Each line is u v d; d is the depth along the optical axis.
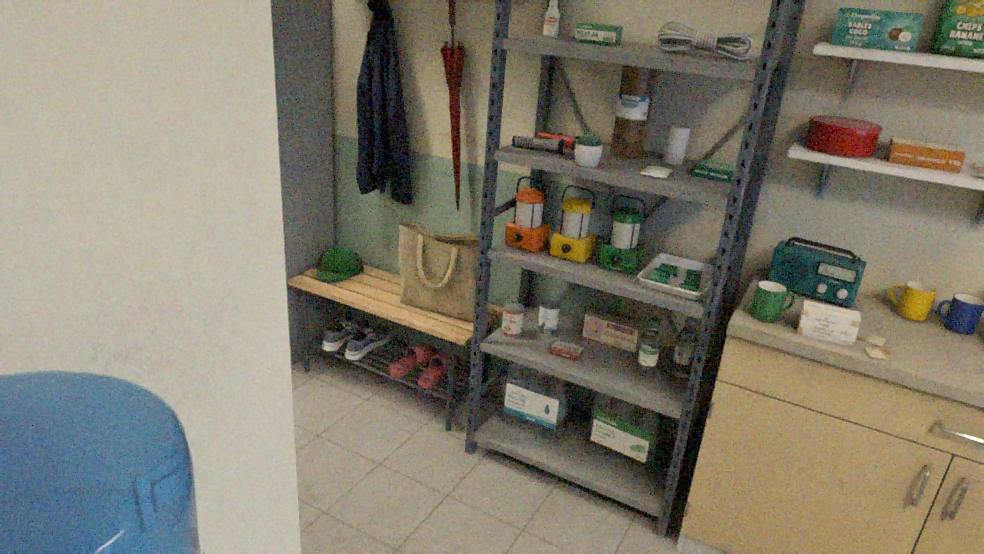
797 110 2.095
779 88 2.053
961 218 1.977
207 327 0.858
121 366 0.764
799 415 1.912
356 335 3.033
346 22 2.804
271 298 0.945
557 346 2.435
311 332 3.238
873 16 1.835
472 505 2.424
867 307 2.065
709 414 2.040
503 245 2.375
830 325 1.825
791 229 2.215
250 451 0.988
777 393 1.923
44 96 0.621
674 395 2.246
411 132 2.822
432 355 3.008
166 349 0.812
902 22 1.810
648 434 2.411
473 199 2.777
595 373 2.336
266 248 0.912
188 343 0.838
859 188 2.081
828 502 1.953
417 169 2.866
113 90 0.675
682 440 2.190
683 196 1.937
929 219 2.017
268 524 1.068
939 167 1.825
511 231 2.340
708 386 2.479
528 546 2.268
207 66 0.762
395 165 2.863
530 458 2.531
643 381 2.311
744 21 2.088
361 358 3.000
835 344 1.829
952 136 1.924
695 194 1.918
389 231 3.050
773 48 1.704
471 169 2.736
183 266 0.802
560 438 2.648
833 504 1.947
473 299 2.670
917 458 1.794
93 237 0.696
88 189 0.679
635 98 2.137
